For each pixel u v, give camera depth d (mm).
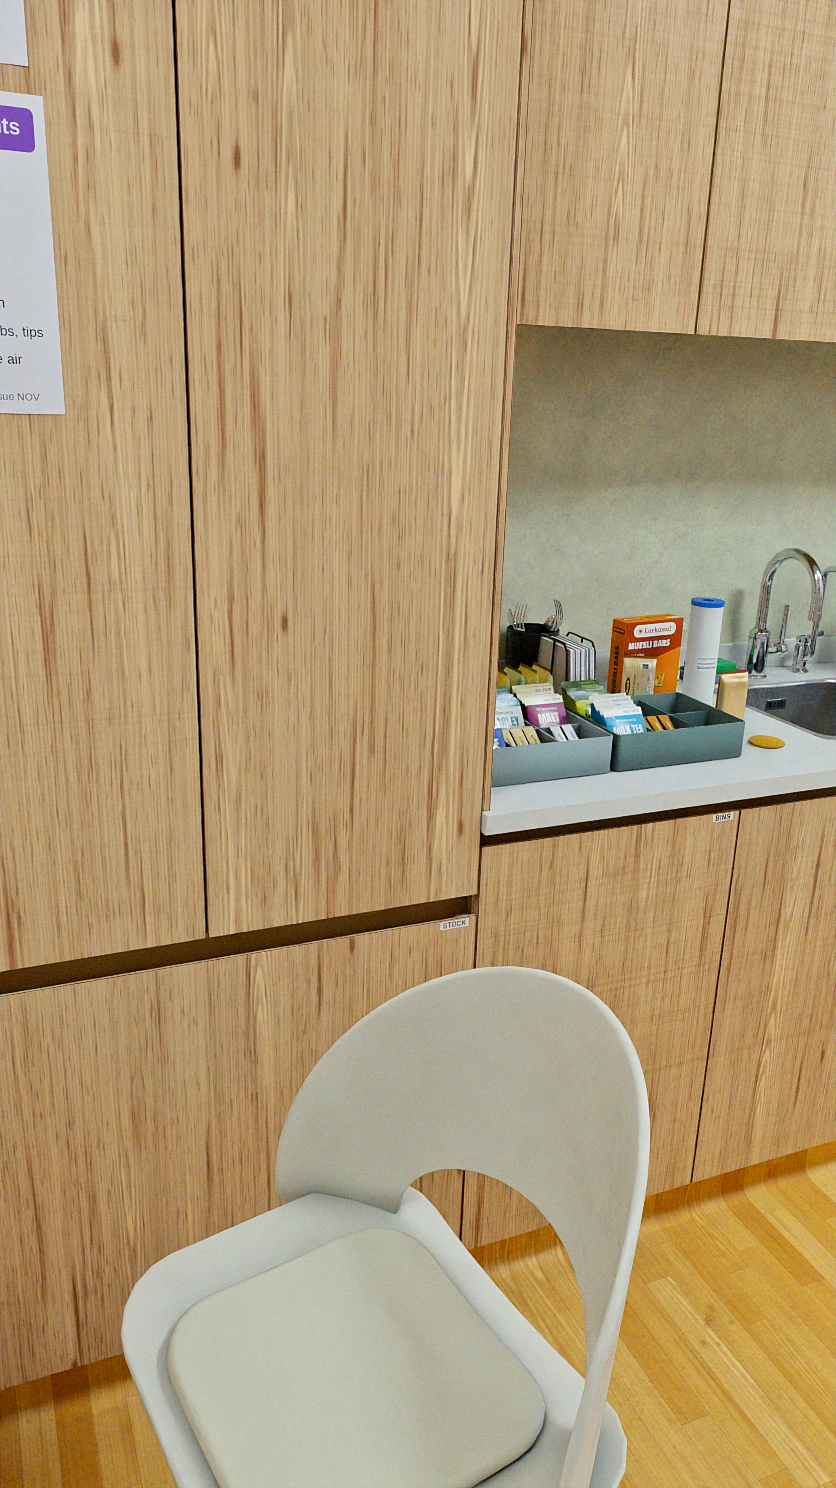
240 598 1284
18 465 1147
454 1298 1257
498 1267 1860
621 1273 966
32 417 1139
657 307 1660
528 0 1206
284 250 1186
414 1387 1140
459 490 1351
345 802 1422
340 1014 1521
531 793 1587
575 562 2109
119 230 1117
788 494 2258
